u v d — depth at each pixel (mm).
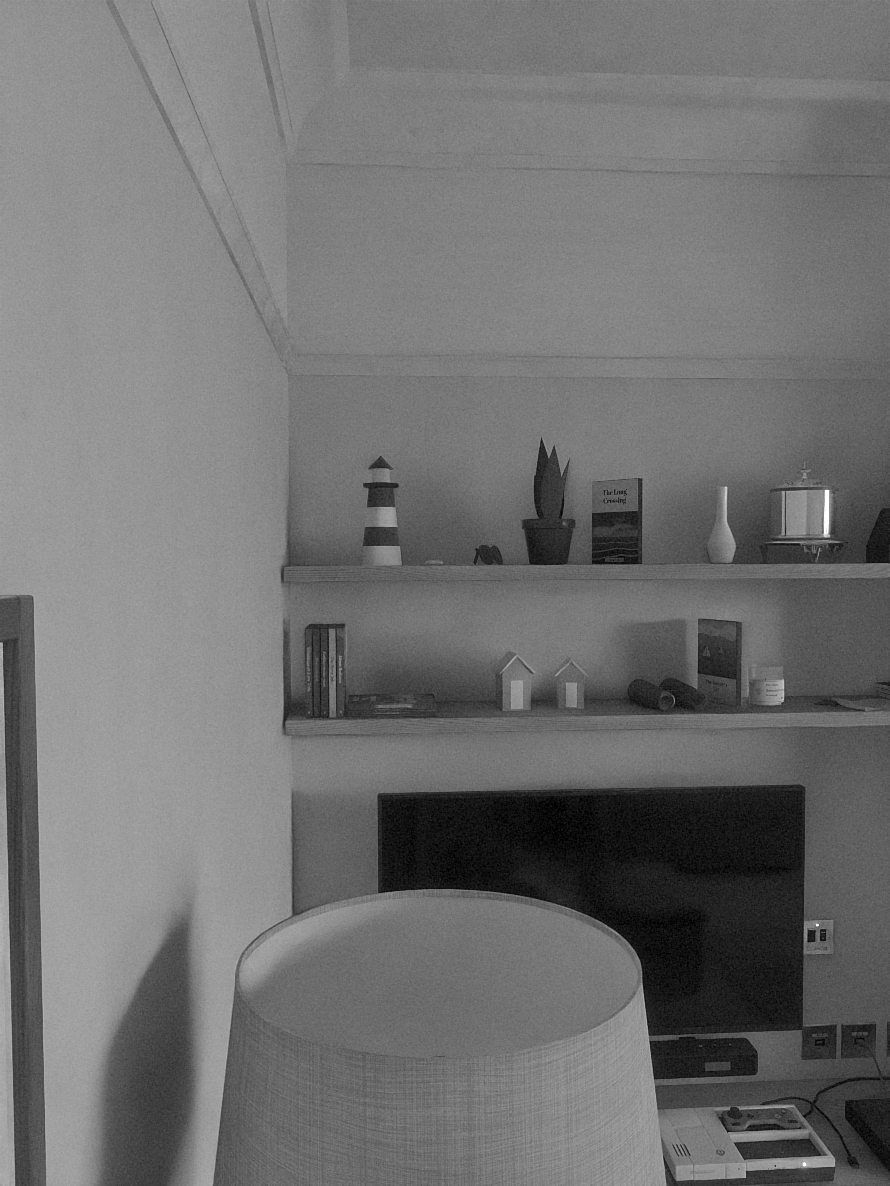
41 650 580
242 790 1435
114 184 751
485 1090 668
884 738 2365
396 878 2144
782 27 1926
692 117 2206
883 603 2351
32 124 571
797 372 2304
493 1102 668
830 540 2151
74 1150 636
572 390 2279
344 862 2288
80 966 651
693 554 2314
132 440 801
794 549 2331
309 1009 967
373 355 2221
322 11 1804
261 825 1665
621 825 2173
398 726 2042
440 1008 1026
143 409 839
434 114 2173
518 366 2256
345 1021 999
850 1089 2316
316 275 2228
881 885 2380
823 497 2133
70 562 636
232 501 1356
